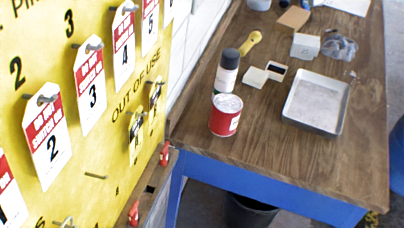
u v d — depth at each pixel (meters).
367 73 1.534
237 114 1.187
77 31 0.461
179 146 1.241
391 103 2.834
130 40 0.574
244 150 1.216
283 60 1.552
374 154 1.239
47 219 0.551
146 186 0.999
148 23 0.625
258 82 1.406
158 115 0.891
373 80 1.506
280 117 1.327
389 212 2.180
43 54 0.408
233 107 1.187
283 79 1.469
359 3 1.929
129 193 0.962
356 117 1.353
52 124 0.431
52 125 0.432
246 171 1.254
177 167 1.370
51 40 0.414
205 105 1.343
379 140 1.284
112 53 0.583
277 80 1.457
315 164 1.196
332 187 1.140
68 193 0.595
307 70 1.451
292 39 1.662
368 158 1.226
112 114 0.669
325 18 1.807
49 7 0.390
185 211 1.877
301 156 1.214
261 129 1.283
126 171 0.871
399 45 3.388
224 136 1.248
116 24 0.511
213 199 1.933
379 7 1.927
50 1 0.388
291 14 1.727
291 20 1.691
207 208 1.896
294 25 1.664
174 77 1.126
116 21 0.508
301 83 1.454
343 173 1.178
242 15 1.769
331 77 1.499
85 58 0.459
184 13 0.999
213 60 1.521
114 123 0.694
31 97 0.392
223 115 1.181
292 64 1.538
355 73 1.528
